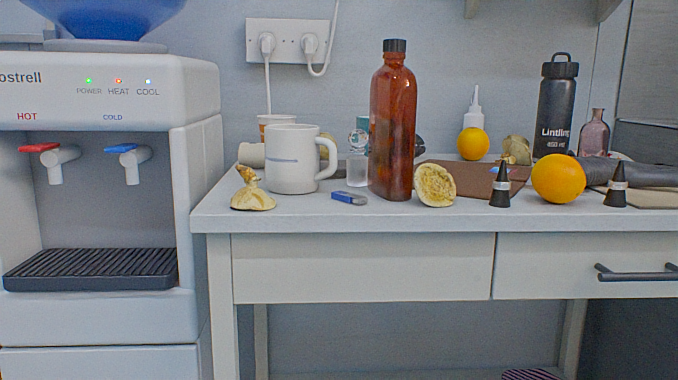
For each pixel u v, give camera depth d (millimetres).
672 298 917
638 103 1082
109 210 822
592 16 1037
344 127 1059
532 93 1069
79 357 755
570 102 915
